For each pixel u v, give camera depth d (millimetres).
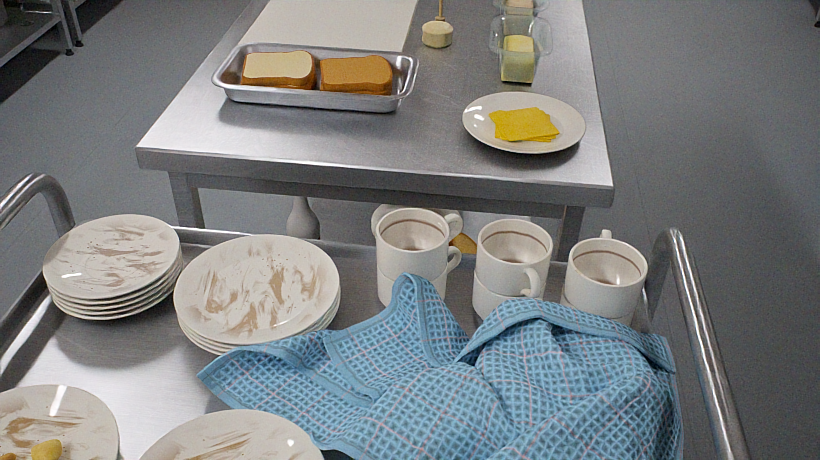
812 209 2562
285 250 925
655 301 923
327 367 809
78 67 3307
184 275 875
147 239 920
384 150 1101
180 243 981
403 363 811
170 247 900
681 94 3223
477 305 860
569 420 656
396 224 876
